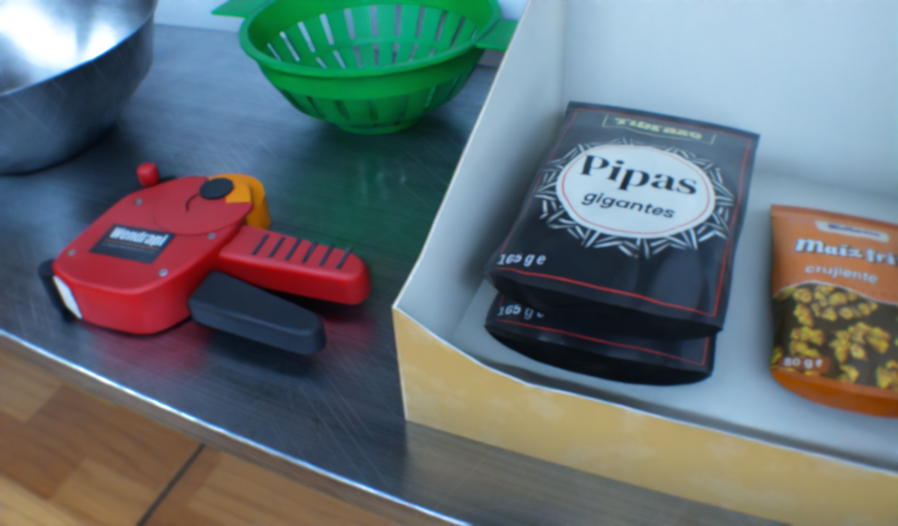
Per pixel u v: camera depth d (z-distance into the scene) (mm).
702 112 543
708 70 522
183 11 862
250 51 554
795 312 398
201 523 596
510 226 509
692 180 418
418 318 376
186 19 868
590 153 444
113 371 429
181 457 648
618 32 532
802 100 506
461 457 374
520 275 380
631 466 348
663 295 358
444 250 391
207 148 619
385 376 418
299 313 418
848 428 367
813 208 477
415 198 547
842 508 311
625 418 329
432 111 644
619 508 346
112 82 570
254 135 630
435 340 346
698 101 539
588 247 381
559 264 376
